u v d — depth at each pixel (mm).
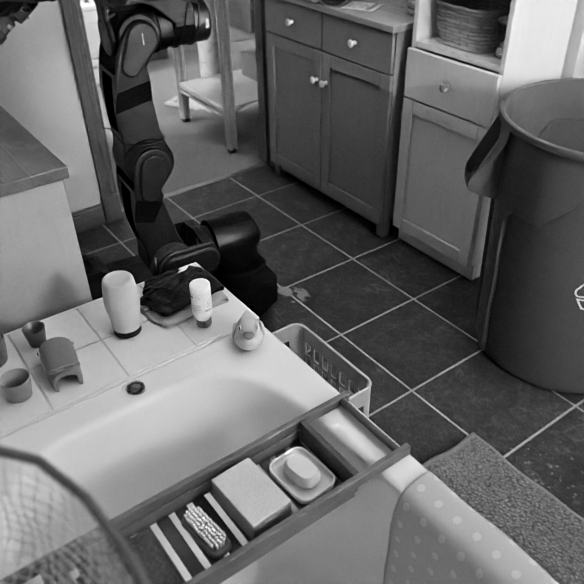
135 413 1244
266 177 3246
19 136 1491
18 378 1265
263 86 3122
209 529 1019
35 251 1416
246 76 3754
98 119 2649
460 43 2183
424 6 2227
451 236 2471
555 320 1877
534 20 2006
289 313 2366
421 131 2398
